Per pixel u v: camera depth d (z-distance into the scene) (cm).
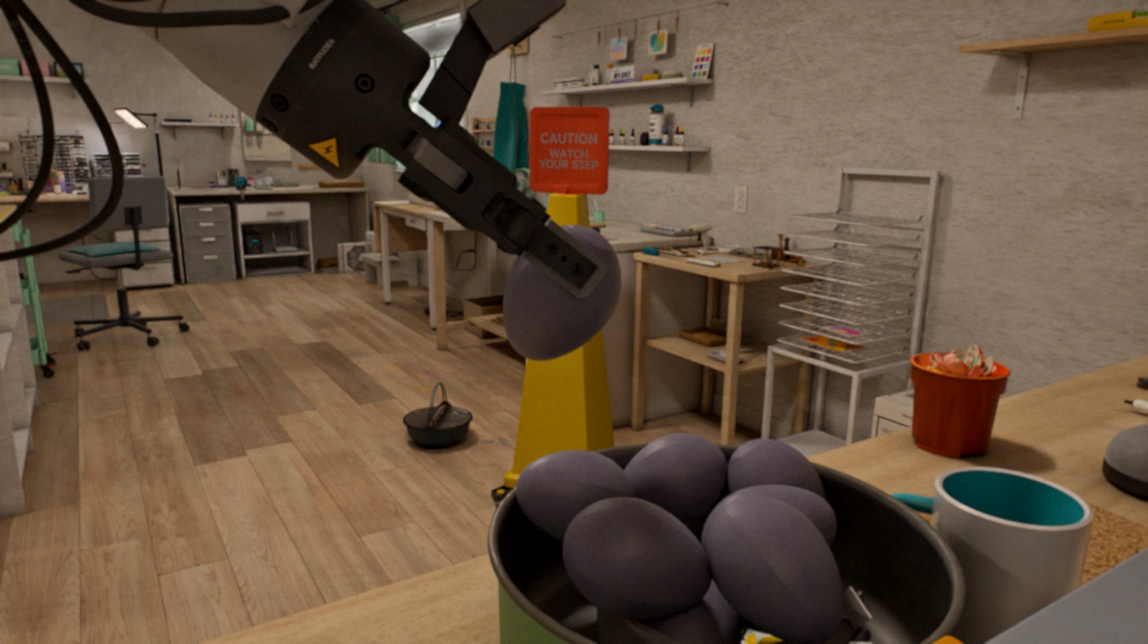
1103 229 206.1
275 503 256.0
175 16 28.2
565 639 33.5
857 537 49.4
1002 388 73.1
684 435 51.0
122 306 454.9
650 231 341.4
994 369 76.0
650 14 353.0
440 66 35.3
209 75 32.8
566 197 227.4
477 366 413.0
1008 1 220.0
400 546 229.9
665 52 338.8
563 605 50.1
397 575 214.7
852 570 50.0
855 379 239.7
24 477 273.3
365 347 447.6
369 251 662.7
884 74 255.6
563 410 235.9
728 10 311.7
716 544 38.2
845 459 74.2
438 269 432.2
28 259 369.6
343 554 225.2
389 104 33.0
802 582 35.7
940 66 239.1
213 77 32.7
